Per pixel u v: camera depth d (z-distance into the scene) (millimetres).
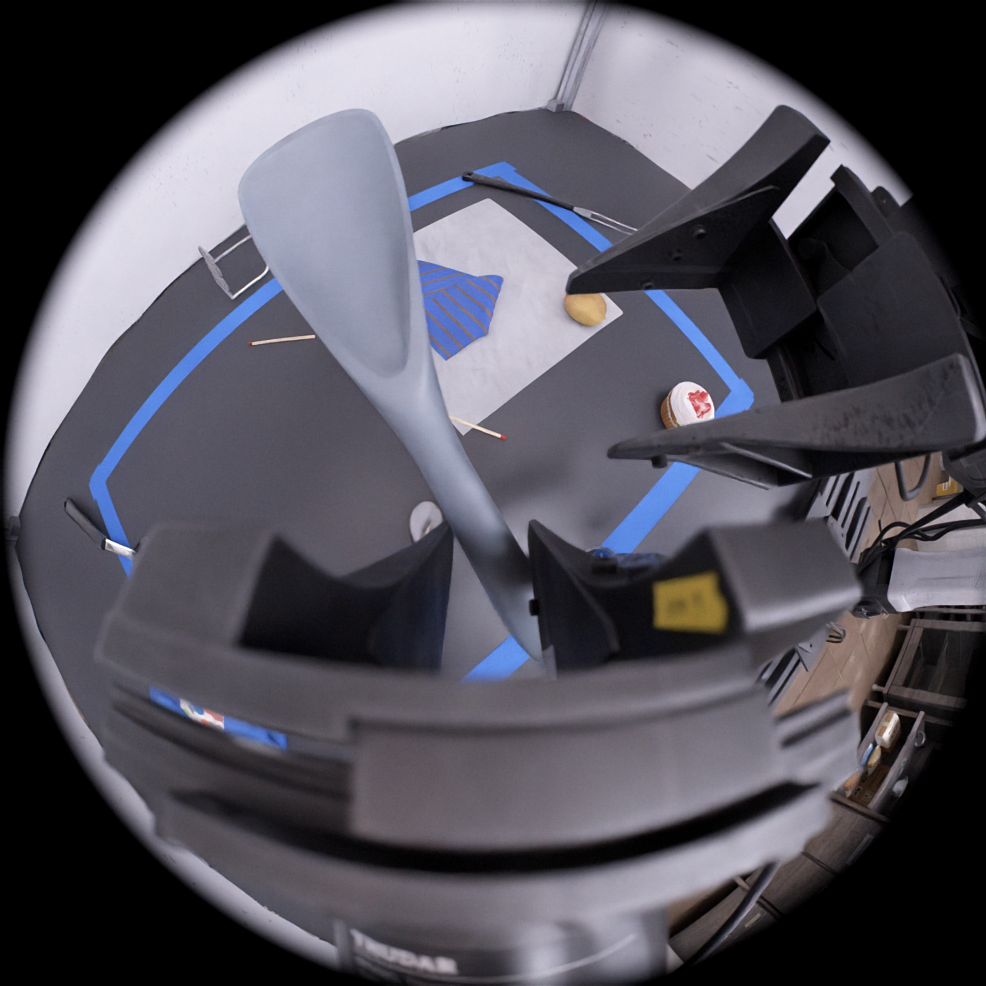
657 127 448
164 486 322
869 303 62
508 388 404
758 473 126
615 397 425
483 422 395
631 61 326
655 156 516
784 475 120
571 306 397
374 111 338
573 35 304
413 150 439
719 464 126
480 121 475
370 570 76
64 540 268
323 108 276
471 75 349
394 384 104
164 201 220
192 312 350
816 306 86
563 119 515
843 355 80
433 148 445
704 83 287
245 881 240
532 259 434
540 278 431
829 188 297
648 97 395
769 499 450
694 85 304
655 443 108
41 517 254
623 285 132
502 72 370
